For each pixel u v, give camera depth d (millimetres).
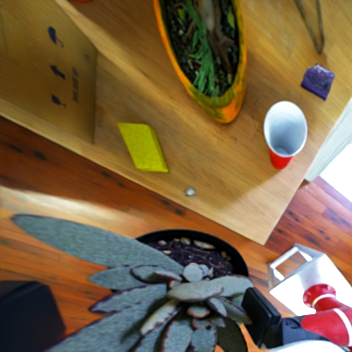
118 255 70
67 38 209
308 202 1040
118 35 234
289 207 1041
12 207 851
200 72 175
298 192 999
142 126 272
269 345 74
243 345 98
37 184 814
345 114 444
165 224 998
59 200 862
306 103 300
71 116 248
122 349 62
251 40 252
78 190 849
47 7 186
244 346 98
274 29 249
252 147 325
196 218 1003
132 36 236
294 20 247
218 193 362
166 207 947
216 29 190
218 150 320
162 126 291
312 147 338
